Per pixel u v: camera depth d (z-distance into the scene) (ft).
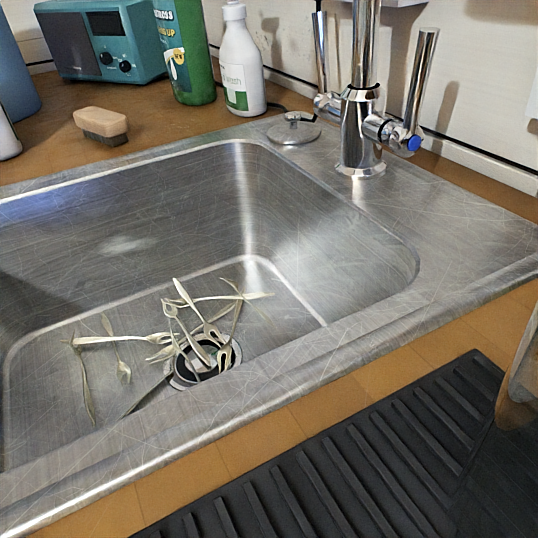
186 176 1.773
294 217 1.661
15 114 2.214
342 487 0.636
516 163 1.304
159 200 1.769
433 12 1.351
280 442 0.714
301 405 0.766
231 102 1.992
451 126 1.447
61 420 1.445
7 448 1.374
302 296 1.813
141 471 0.686
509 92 1.222
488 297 0.929
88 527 0.634
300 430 0.728
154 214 1.787
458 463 0.650
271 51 2.358
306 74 2.128
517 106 1.216
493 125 1.305
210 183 1.837
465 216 1.183
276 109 2.050
